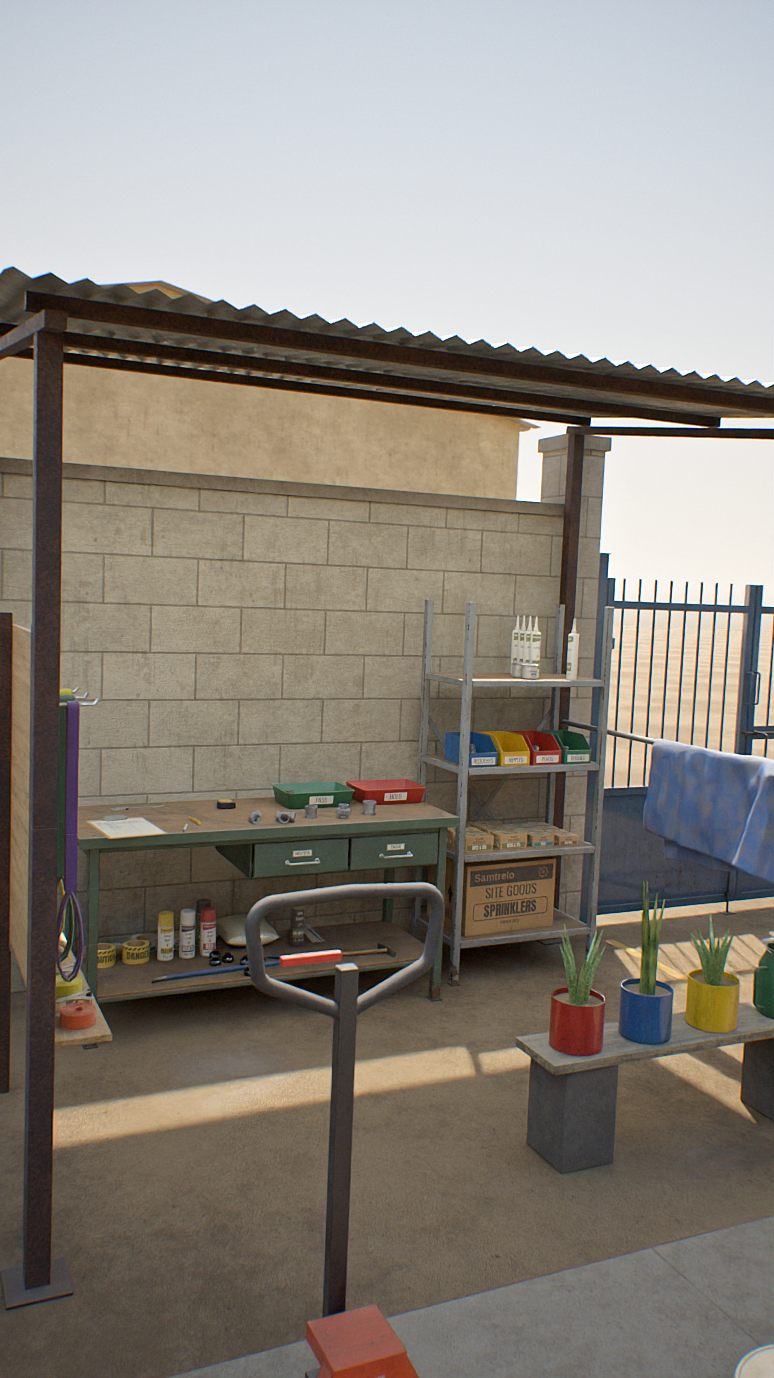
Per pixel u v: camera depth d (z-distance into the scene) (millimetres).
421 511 5290
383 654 5280
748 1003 3937
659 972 5293
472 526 5414
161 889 4936
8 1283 2776
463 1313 2738
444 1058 4217
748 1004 3927
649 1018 3526
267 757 5084
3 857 3719
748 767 4379
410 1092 3920
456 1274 2891
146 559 4762
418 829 4688
